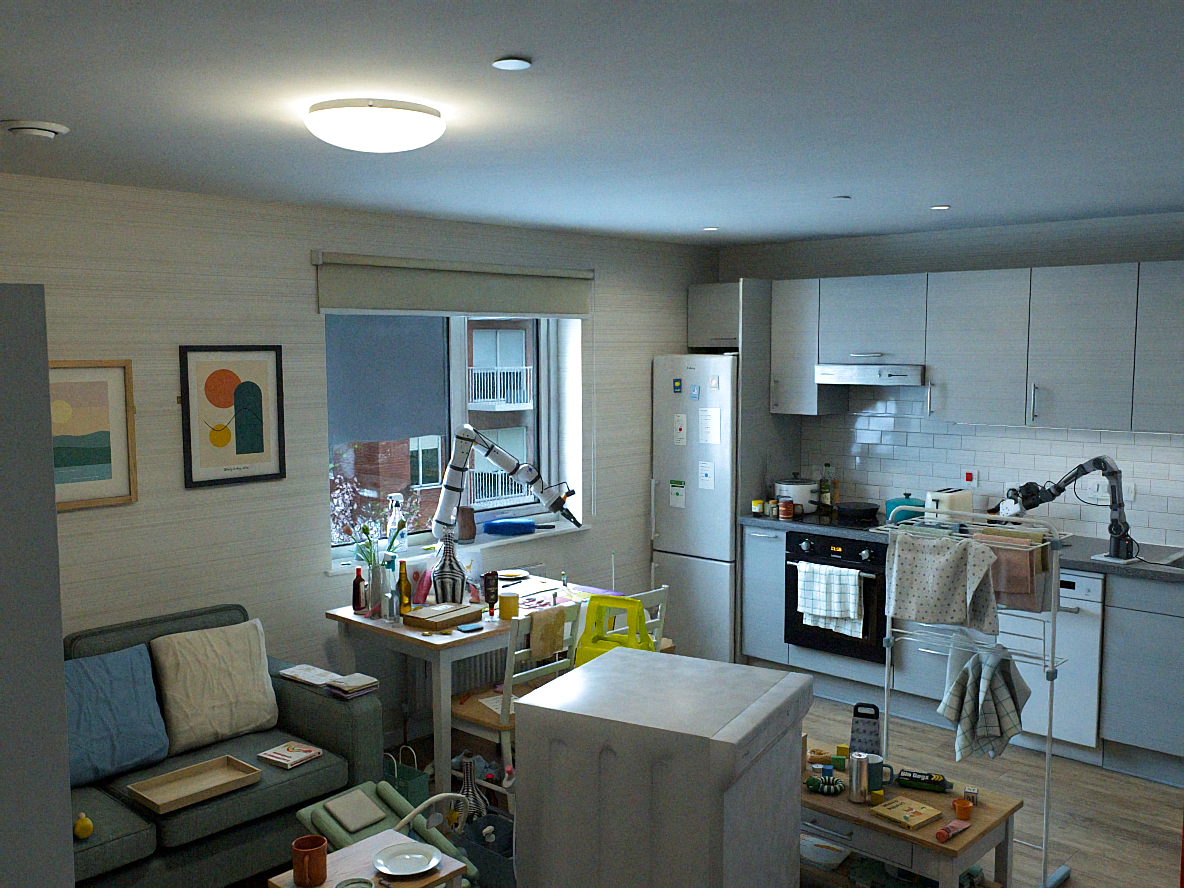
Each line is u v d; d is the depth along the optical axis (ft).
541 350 18.911
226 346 13.890
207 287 13.737
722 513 19.221
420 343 16.947
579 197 13.975
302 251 14.687
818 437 20.208
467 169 11.704
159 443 13.415
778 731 9.600
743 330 18.883
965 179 12.575
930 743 16.478
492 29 6.494
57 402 12.471
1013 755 16.003
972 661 12.469
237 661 12.819
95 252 12.711
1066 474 15.560
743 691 9.917
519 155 10.839
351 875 8.791
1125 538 15.132
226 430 14.007
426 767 15.197
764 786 9.612
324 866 8.669
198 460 13.756
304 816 11.190
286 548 14.804
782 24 6.414
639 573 20.306
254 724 12.730
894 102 8.514
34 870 3.984
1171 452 16.163
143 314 13.167
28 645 3.915
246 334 14.167
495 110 8.745
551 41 6.754
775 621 18.907
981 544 11.435
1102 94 8.292
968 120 9.225
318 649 15.282
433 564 15.594
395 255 15.801
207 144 10.227
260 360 14.293
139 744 11.713
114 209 12.838
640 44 6.828
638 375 19.917
